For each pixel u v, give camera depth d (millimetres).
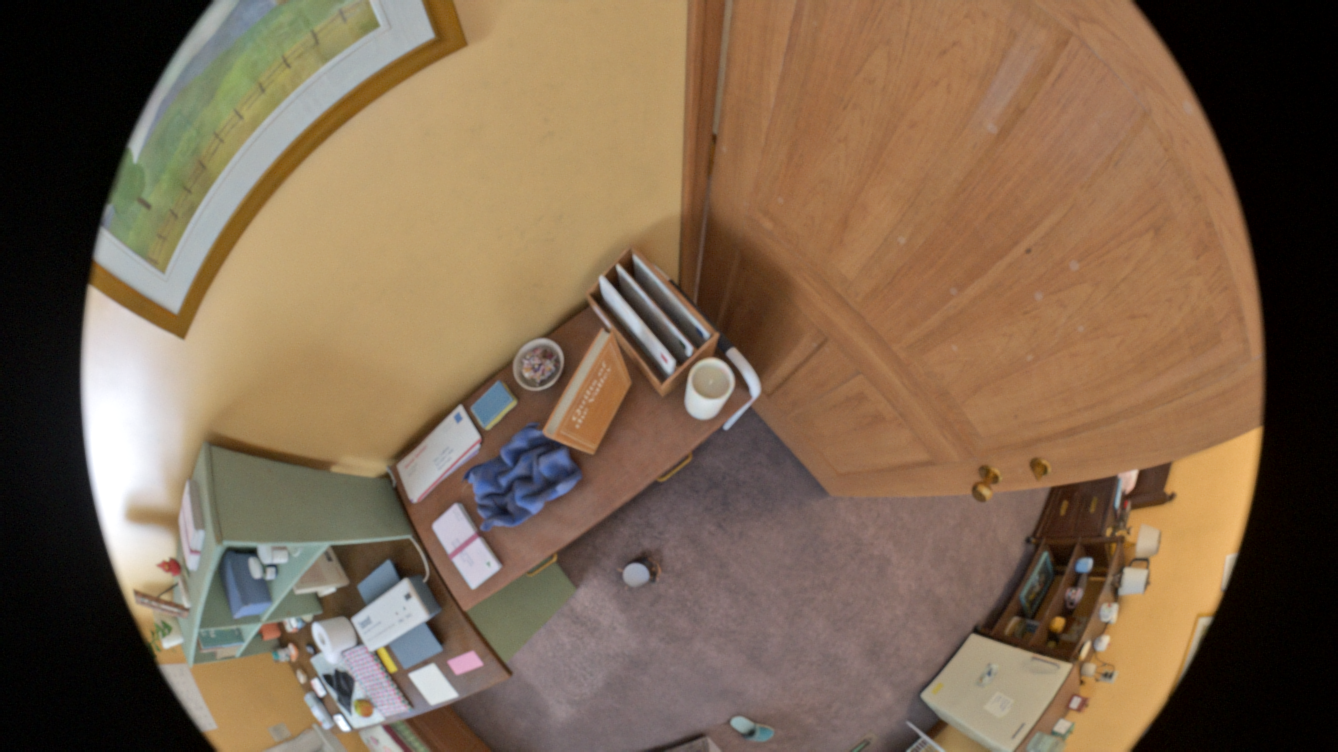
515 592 852
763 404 1354
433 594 571
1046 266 229
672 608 1222
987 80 154
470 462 644
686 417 683
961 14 113
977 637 957
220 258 111
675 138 534
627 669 1116
